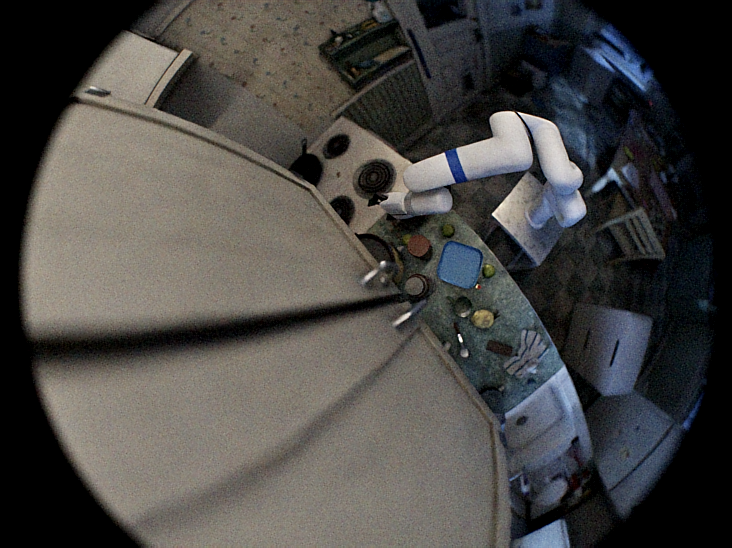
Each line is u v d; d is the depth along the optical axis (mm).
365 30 540
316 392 117
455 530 71
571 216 391
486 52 904
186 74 294
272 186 324
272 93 753
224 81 497
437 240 915
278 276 169
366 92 1079
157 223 92
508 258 1554
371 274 316
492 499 130
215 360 79
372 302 335
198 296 92
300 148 1238
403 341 280
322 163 1161
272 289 152
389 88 1123
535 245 748
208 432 51
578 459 441
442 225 906
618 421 437
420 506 90
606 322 732
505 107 1444
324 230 378
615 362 518
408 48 729
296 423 90
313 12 343
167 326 67
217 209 164
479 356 833
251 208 220
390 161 1003
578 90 773
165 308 69
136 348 53
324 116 1112
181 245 106
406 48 732
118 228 56
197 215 135
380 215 1020
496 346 789
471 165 395
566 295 1319
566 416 670
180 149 151
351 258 386
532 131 299
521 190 763
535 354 724
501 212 808
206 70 361
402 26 586
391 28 590
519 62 1052
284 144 1128
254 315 123
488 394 745
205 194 159
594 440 570
